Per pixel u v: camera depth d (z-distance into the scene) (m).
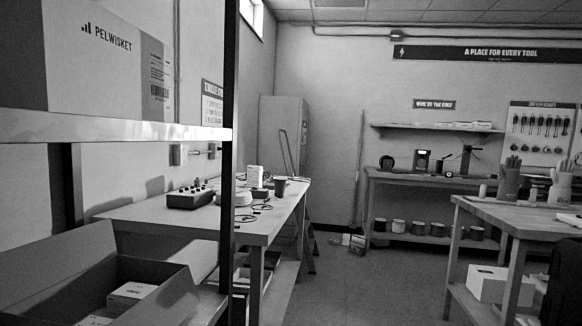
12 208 0.802
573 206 1.824
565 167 1.712
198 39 1.733
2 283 0.588
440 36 3.303
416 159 3.294
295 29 3.538
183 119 1.636
